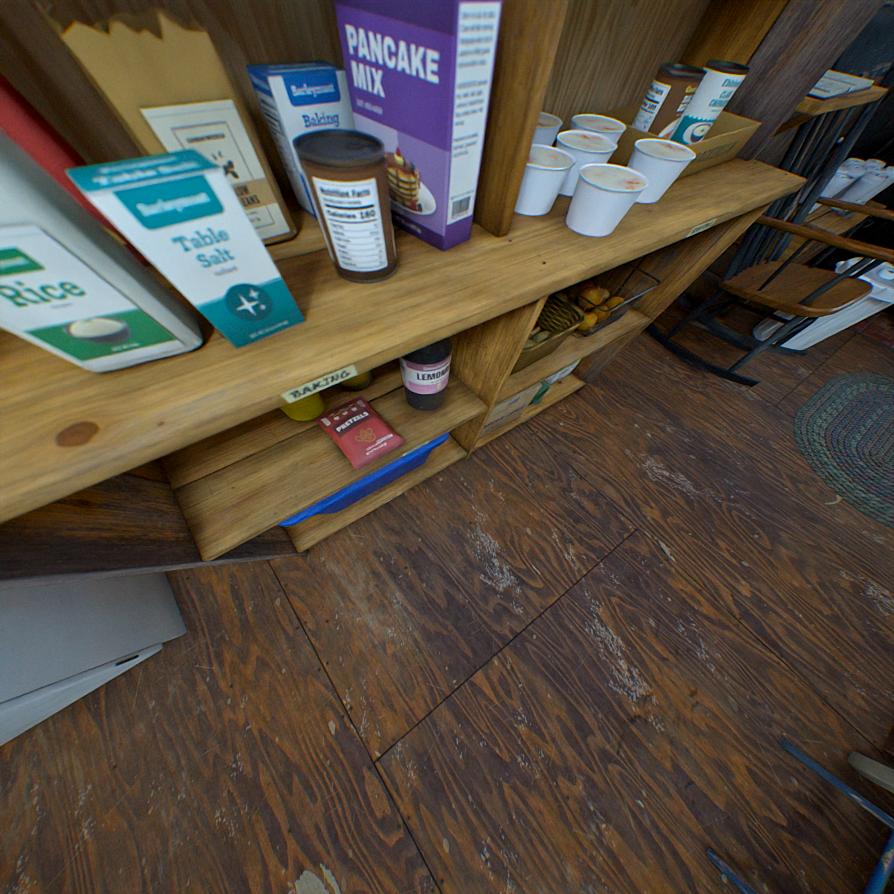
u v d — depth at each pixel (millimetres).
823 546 1084
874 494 1203
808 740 810
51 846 638
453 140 259
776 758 787
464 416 681
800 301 1067
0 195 138
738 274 1250
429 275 332
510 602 926
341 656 832
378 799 703
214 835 660
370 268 301
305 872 644
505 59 257
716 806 736
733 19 506
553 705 810
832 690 870
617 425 1291
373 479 695
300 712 769
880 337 1724
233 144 254
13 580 272
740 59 524
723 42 527
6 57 236
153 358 241
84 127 280
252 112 330
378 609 893
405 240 363
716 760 778
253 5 276
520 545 1014
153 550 428
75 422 216
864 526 1134
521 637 883
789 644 921
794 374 1527
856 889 685
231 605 873
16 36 231
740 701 842
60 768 694
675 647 897
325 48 321
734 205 479
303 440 624
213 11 268
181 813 673
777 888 677
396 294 312
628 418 1314
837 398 1458
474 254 359
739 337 1584
